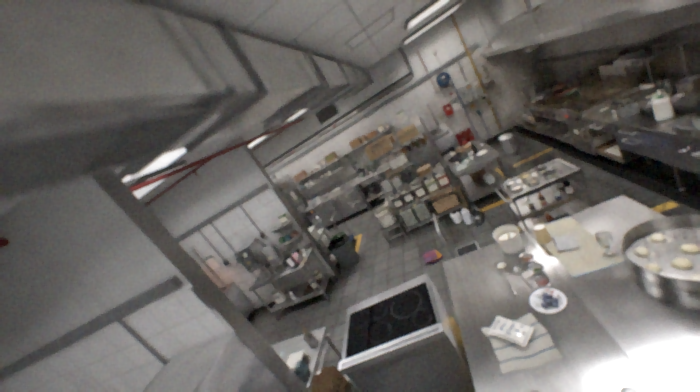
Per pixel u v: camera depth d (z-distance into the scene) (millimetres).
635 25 3581
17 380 2583
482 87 6552
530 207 3233
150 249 1657
